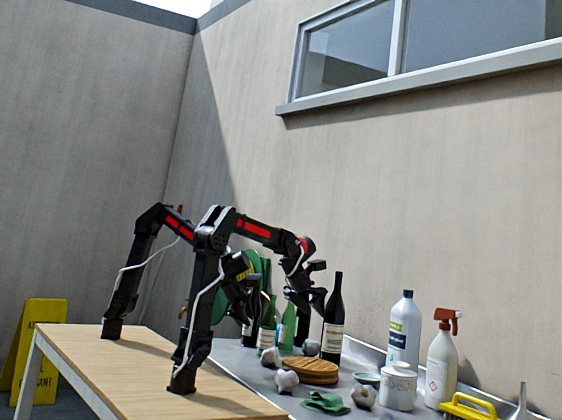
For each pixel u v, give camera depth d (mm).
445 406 1585
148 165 4807
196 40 5072
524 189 1761
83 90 4656
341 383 1827
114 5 4882
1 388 4007
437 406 1666
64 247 4411
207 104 4424
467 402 1732
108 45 4806
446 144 2096
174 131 4955
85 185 4551
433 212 2071
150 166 4813
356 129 2614
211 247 1548
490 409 1515
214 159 4025
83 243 4479
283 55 3465
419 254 2081
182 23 5142
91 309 4433
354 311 2319
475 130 1991
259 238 1672
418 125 2254
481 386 1725
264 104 3530
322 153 2816
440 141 2127
